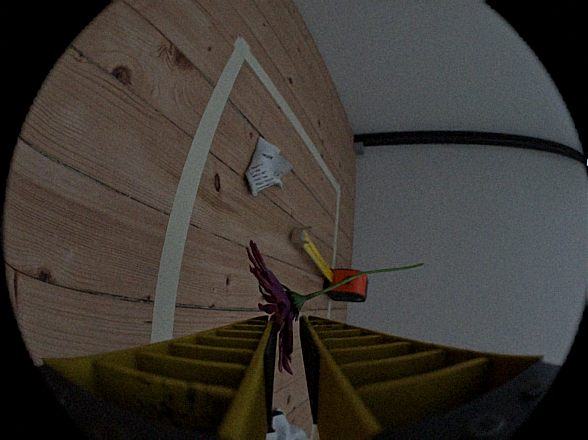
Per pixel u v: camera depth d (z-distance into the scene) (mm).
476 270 498
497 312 444
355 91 533
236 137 207
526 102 357
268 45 247
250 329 80
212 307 181
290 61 304
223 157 193
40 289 62
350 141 655
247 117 220
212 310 181
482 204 529
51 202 71
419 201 605
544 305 376
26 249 56
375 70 455
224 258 196
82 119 81
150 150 128
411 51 377
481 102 442
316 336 64
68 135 75
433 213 582
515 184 493
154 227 134
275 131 271
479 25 234
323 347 52
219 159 188
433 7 249
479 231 518
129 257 117
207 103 169
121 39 85
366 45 392
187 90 148
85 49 63
